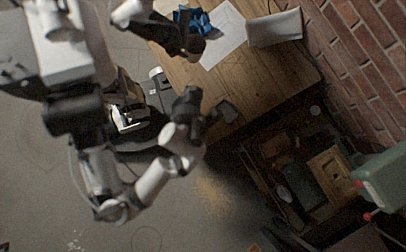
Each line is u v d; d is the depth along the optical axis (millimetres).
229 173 2096
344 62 1115
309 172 1358
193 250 2020
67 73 753
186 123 793
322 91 1379
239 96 1278
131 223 2046
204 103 1273
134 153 2117
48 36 662
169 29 903
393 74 919
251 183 2086
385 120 1074
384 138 1134
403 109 967
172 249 2021
